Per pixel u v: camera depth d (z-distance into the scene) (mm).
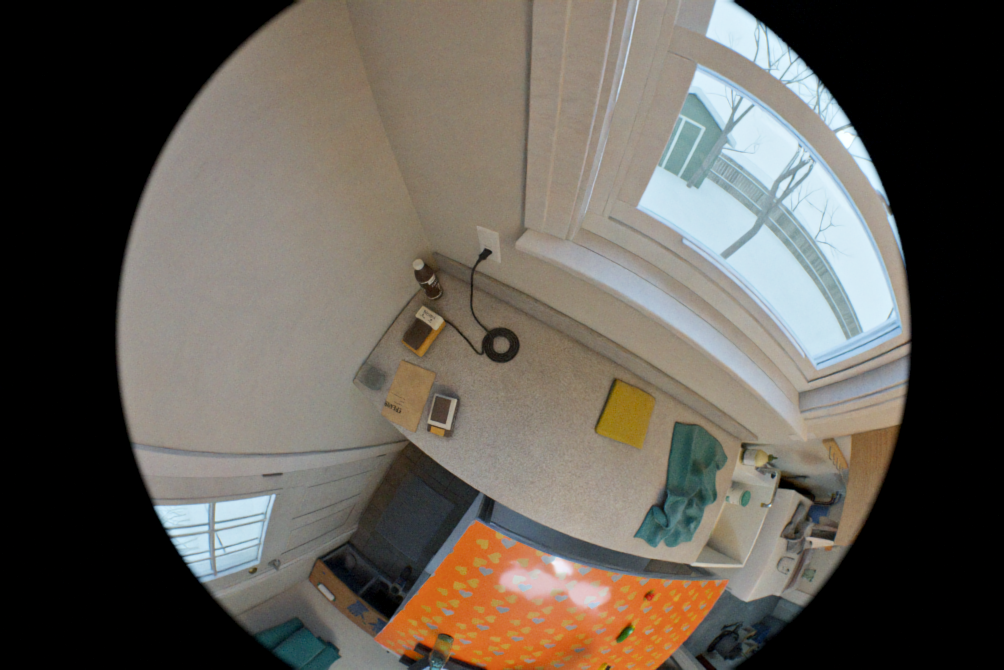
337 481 690
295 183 199
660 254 326
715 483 437
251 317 225
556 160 237
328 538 653
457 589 357
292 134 128
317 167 221
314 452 510
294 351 368
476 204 416
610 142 210
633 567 733
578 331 620
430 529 1057
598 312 517
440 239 630
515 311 720
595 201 320
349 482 795
